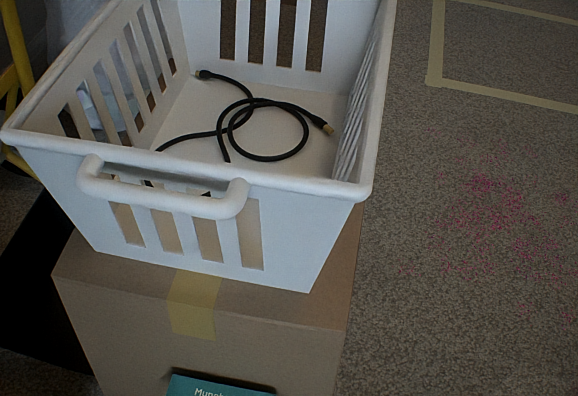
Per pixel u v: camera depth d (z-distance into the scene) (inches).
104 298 24.60
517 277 40.08
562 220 43.86
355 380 34.67
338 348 23.82
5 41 46.51
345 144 26.36
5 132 19.07
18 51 34.14
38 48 51.08
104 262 24.86
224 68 33.45
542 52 60.58
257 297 23.94
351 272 24.92
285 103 31.48
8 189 44.48
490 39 61.67
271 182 17.95
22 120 19.83
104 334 26.87
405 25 62.64
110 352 28.05
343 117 31.66
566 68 58.73
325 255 21.35
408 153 48.49
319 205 18.88
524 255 41.44
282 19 62.50
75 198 21.84
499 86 55.65
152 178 19.61
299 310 23.57
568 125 52.03
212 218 17.42
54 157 19.83
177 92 32.44
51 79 21.36
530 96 54.76
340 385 34.43
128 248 24.28
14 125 19.46
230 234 21.53
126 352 27.68
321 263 21.89
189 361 26.98
